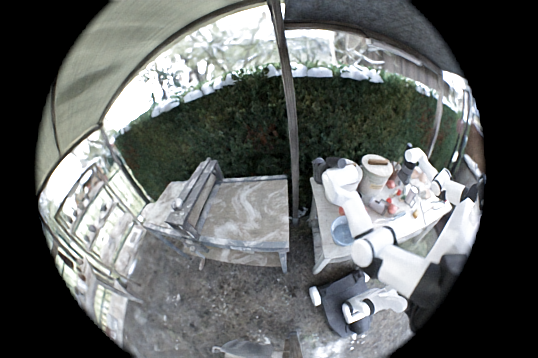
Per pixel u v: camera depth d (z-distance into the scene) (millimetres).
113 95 747
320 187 1053
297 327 657
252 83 996
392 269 144
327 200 938
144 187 2014
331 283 835
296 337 472
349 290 730
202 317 791
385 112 845
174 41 604
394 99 734
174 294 984
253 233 794
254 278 1172
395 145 993
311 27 469
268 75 867
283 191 1030
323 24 435
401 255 150
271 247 684
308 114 1046
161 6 174
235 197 1068
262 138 1226
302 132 1125
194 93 982
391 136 950
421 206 565
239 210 958
